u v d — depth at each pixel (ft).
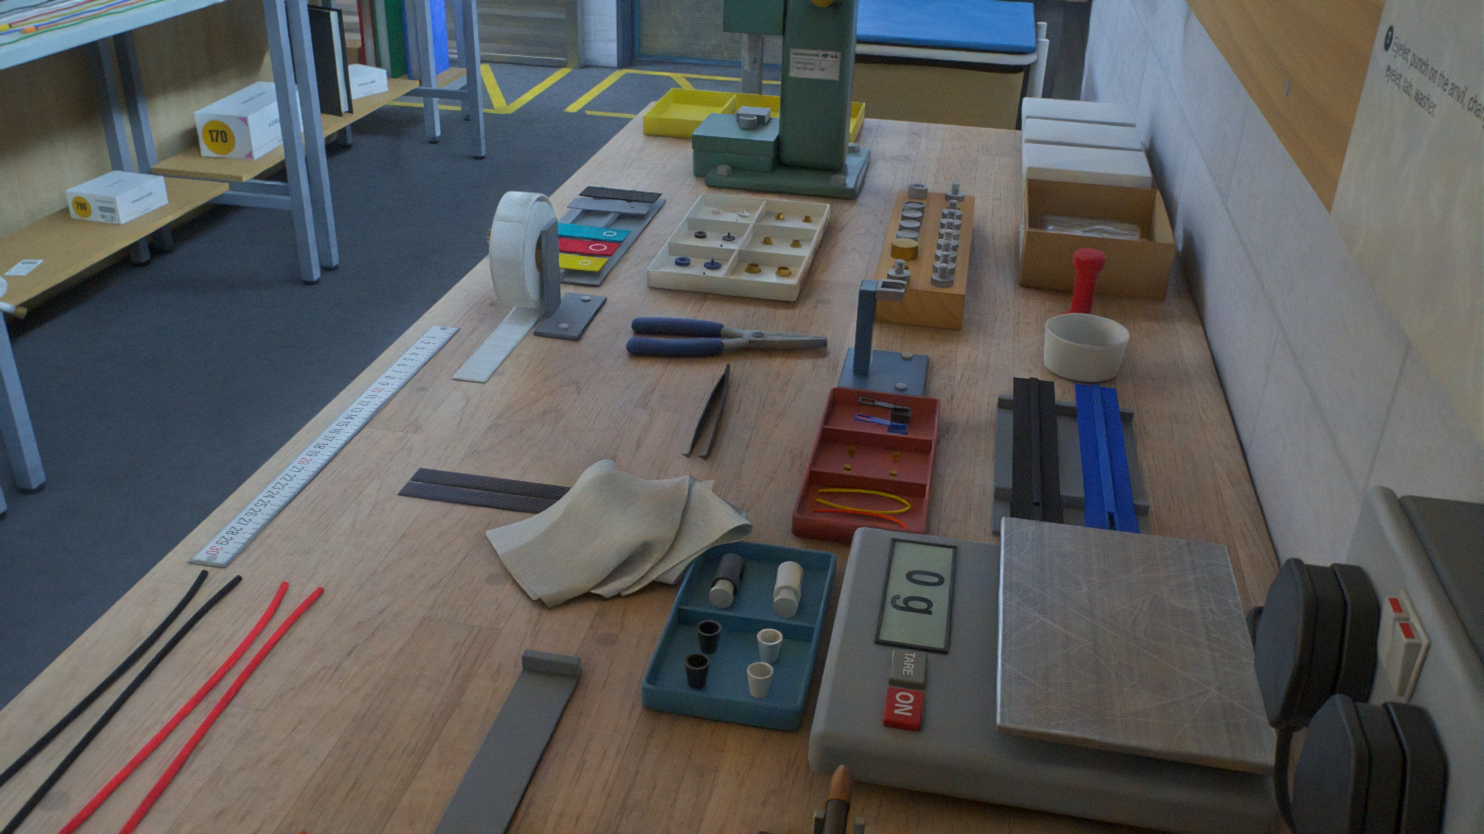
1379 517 1.415
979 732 1.748
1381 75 1.856
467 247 11.934
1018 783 1.699
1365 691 1.371
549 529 2.270
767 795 1.774
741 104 5.085
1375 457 1.917
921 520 2.399
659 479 2.527
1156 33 4.930
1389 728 1.196
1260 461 2.571
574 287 3.402
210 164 11.291
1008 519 2.127
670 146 4.625
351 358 9.737
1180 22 4.344
